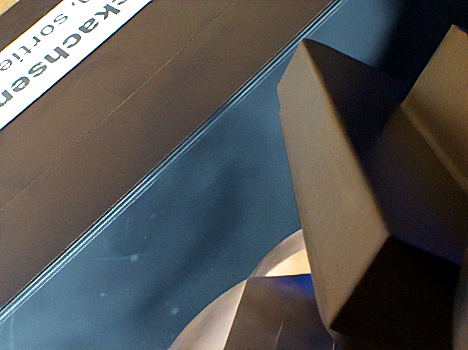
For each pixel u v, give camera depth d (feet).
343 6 0.570
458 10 0.665
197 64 0.598
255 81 0.549
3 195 0.610
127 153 0.558
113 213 0.520
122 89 0.638
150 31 0.686
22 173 0.620
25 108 0.696
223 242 0.608
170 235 0.565
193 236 0.582
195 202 0.566
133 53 0.673
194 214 0.571
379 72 0.204
